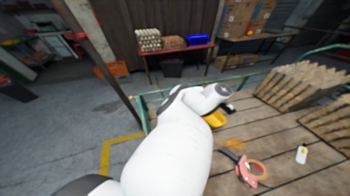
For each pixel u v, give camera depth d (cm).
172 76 233.8
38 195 96.2
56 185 101.1
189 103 39.8
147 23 178.0
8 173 110.0
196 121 20.7
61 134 141.5
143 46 159.2
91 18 162.8
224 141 71.3
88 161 115.7
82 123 153.5
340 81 66.8
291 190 52.1
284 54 308.8
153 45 161.6
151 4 162.8
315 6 237.9
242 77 96.1
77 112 169.9
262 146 68.0
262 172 54.9
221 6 193.0
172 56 209.4
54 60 338.6
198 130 18.1
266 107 91.9
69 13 44.7
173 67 213.0
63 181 103.2
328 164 59.5
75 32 49.5
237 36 200.8
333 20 306.5
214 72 247.3
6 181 104.9
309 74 70.7
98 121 155.0
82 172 108.2
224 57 248.3
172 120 20.5
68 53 332.4
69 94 205.6
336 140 68.7
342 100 57.1
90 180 14.7
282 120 81.6
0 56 199.7
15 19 283.7
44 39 292.5
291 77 73.1
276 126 78.1
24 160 118.9
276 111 88.3
